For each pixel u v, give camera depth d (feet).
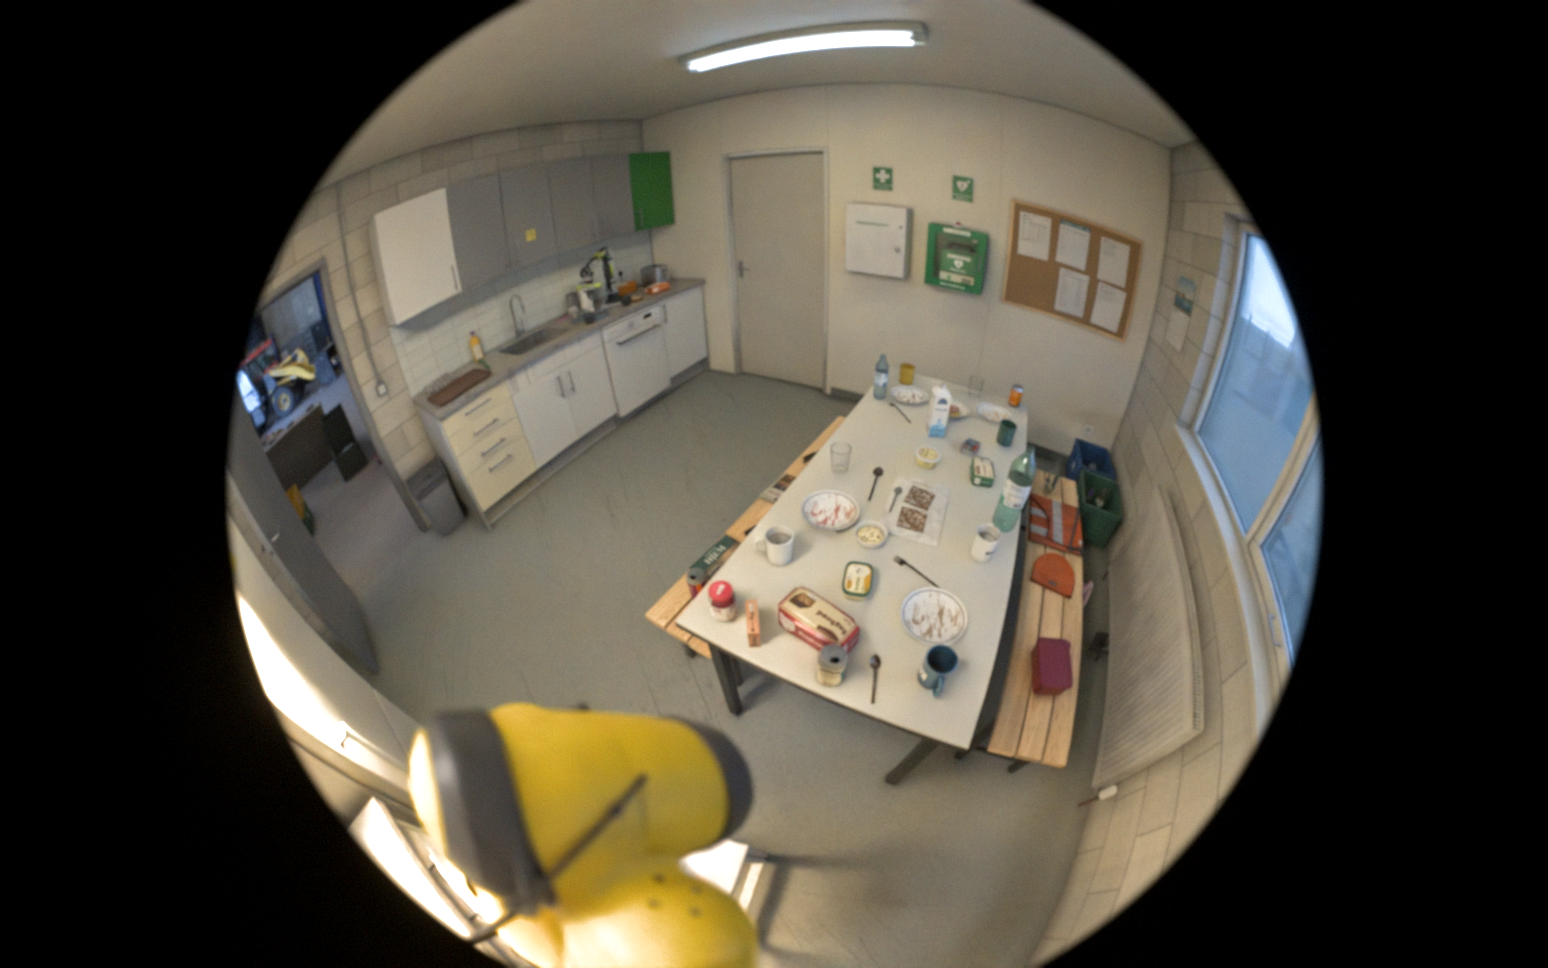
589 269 8.556
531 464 8.507
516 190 6.204
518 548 7.493
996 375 8.988
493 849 0.316
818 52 4.423
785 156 8.316
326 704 1.553
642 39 3.270
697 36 3.504
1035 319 7.707
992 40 2.650
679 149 9.083
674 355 11.702
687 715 5.113
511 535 7.774
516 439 7.975
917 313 9.172
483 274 6.513
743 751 4.719
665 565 7.212
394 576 6.673
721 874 1.627
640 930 0.329
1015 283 7.464
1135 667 3.761
